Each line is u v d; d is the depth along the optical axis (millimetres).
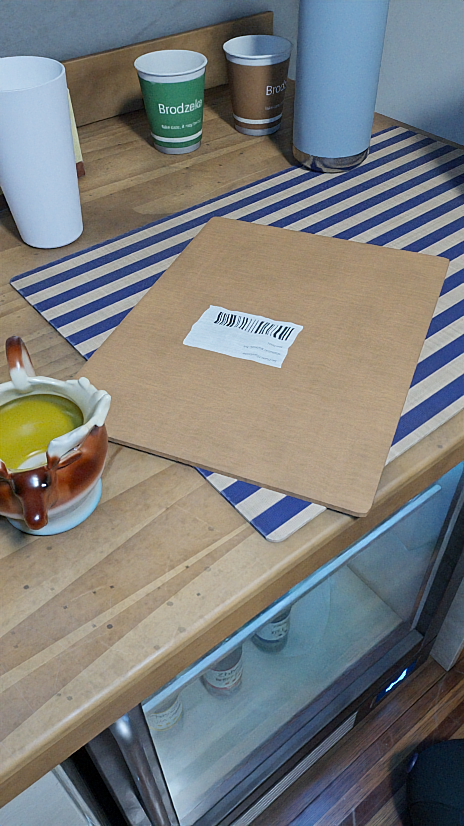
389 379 427
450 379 432
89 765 1095
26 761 279
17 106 471
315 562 362
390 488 373
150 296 501
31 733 281
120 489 375
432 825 897
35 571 338
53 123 494
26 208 535
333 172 656
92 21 717
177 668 325
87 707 290
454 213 590
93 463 325
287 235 562
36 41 693
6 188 528
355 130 620
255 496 366
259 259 536
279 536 346
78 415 365
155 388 426
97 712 296
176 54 687
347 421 400
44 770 295
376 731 1123
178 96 653
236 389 424
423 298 491
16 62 519
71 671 300
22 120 479
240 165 680
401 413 410
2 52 678
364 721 1134
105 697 294
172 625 315
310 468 374
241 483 373
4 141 491
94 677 298
